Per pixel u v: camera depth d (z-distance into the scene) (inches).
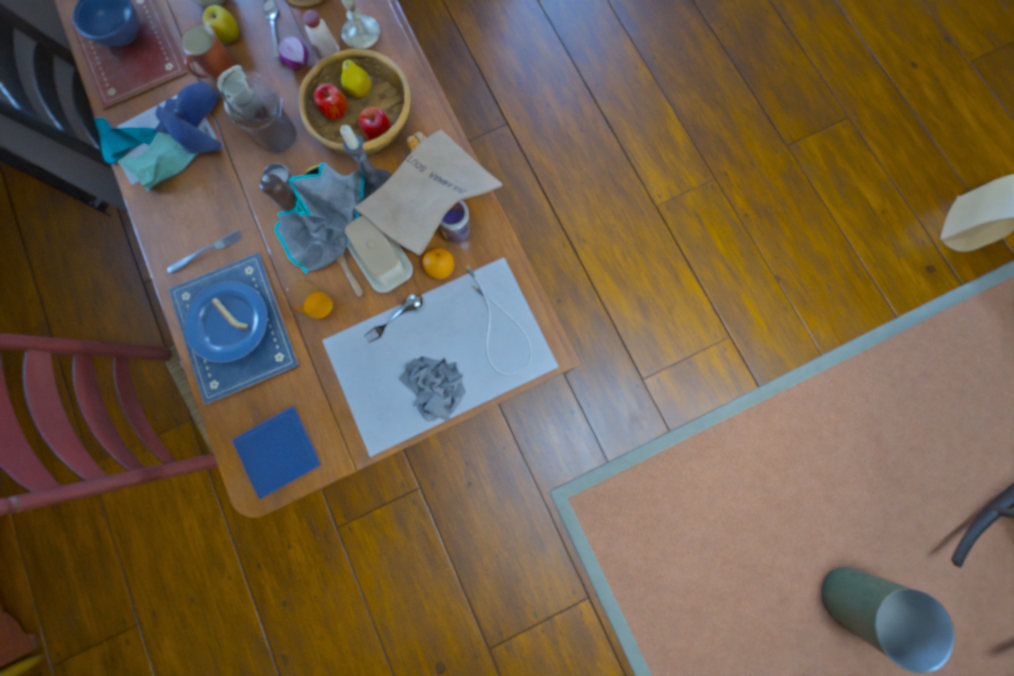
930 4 82.33
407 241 41.07
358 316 43.23
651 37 81.81
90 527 68.47
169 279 44.14
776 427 69.56
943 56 80.45
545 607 65.80
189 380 42.43
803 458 68.73
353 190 44.99
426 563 67.01
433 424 41.38
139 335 73.45
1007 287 72.90
